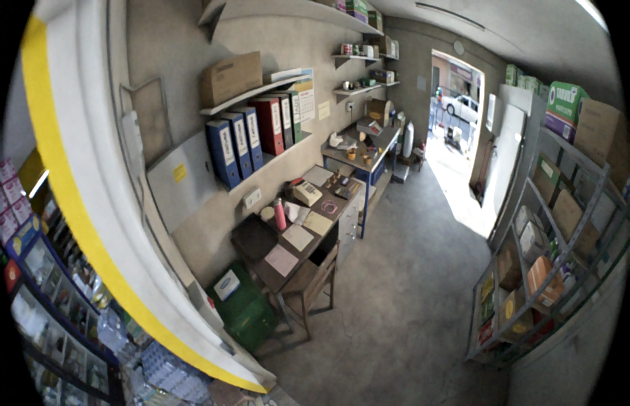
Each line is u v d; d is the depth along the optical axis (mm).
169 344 281
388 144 2156
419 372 947
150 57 411
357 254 2119
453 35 1771
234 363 583
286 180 1752
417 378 908
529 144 642
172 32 469
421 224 2317
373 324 1471
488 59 1342
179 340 322
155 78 496
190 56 661
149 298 235
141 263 228
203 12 501
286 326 1535
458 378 667
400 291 1672
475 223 2072
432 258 1871
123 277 159
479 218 2122
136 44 280
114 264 136
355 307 1640
